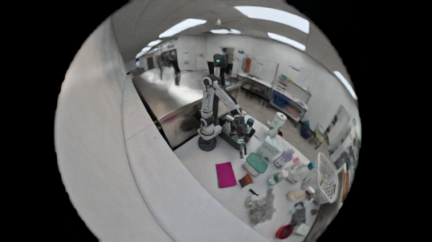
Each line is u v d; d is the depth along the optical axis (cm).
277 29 77.2
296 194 41.1
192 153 83.5
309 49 66.4
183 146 88.2
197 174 70.8
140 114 59.0
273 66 254.2
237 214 48.9
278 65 232.9
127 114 60.3
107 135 24.9
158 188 29.0
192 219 22.4
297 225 24.1
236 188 62.8
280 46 174.3
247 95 385.7
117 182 17.3
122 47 147.1
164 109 63.9
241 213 49.1
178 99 72.9
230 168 72.9
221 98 48.1
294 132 241.4
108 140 24.4
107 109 32.2
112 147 25.6
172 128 70.9
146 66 1034.4
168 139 74.2
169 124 66.6
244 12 56.9
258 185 62.6
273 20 47.3
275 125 83.5
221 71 76.5
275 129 85.3
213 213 24.1
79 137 7.2
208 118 64.8
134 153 38.1
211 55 430.9
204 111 60.0
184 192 29.0
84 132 9.8
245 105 327.1
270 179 59.3
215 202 26.8
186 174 33.6
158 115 59.4
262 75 315.3
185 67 431.8
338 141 109.7
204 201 27.1
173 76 124.6
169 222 20.7
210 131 71.6
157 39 260.5
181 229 19.4
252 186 62.7
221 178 67.5
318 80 129.7
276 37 132.2
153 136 45.6
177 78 114.8
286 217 37.3
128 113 61.1
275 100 292.2
